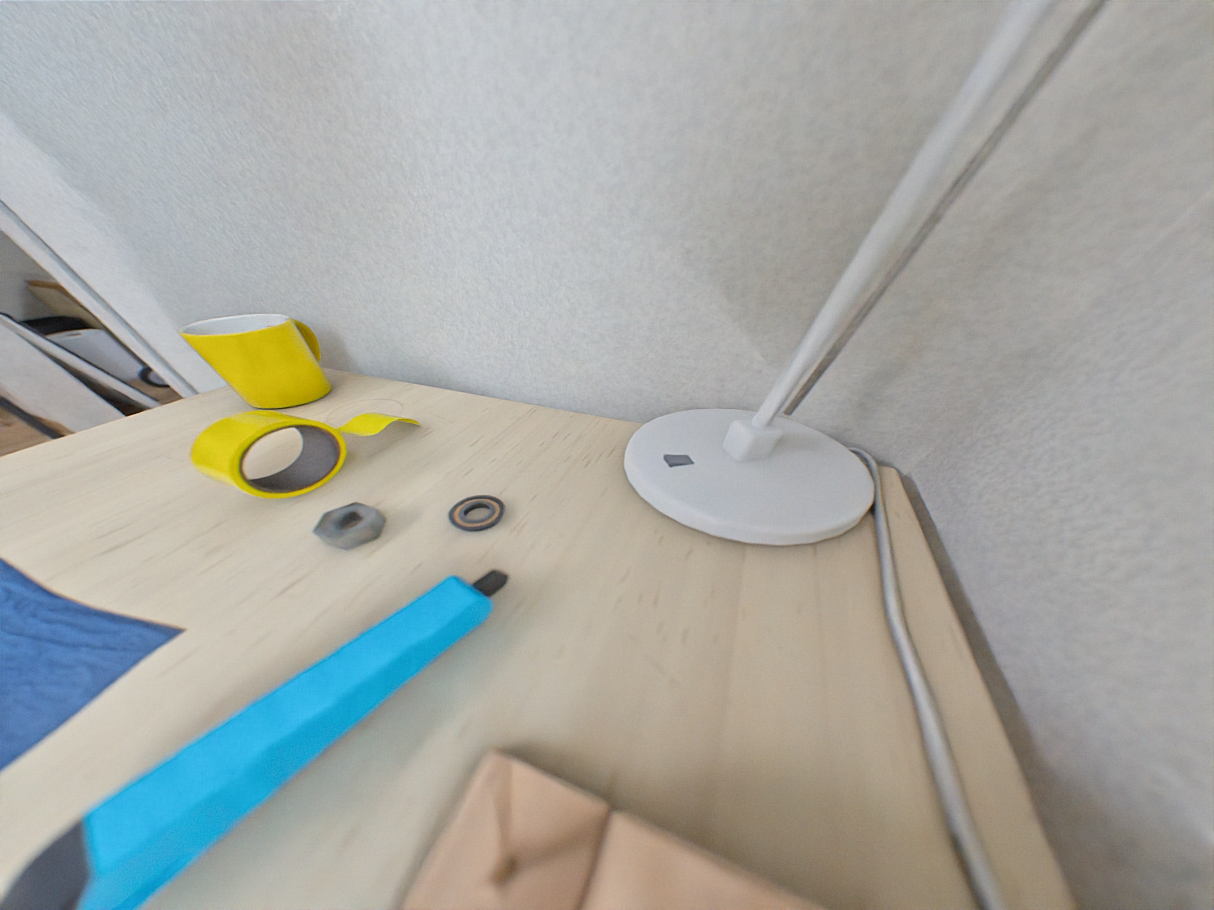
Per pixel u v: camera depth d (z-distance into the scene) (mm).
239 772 106
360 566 205
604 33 197
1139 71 153
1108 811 130
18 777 129
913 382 270
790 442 279
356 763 132
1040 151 176
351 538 210
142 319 604
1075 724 148
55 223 492
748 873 101
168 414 351
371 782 128
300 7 233
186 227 412
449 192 285
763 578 199
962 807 120
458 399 381
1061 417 200
